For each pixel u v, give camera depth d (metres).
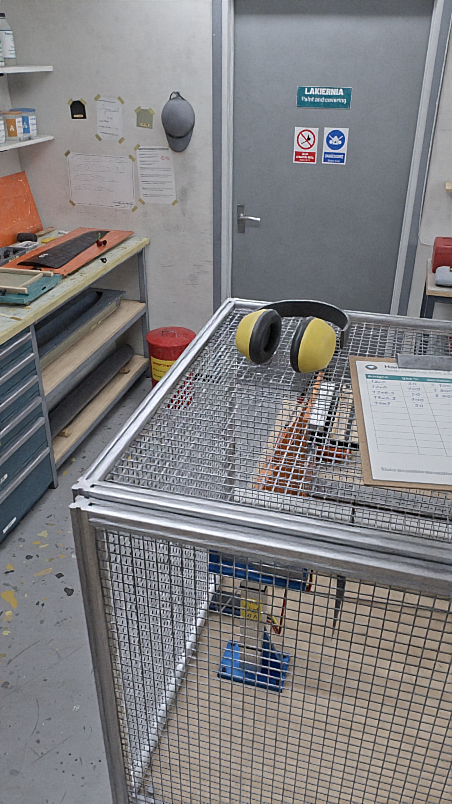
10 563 2.532
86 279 2.915
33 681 2.062
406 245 3.240
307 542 0.590
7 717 1.950
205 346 0.994
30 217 3.579
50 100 3.368
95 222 3.634
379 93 3.015
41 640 2.205
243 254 3.573
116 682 0.780
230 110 3.199
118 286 3.792
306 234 3.426
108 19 3.103
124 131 3.343
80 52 3.211
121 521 0.621
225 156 3.267
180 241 3.553
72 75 3.276
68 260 3.044
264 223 3.458
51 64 3.278
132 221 3.571
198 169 3.335
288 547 0.583
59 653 2.159
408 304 3.382
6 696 2.013
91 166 3.481
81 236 3.387
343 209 3.313
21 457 2.608
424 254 3.237
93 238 3.381
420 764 1.009
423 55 2.896
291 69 3.066
